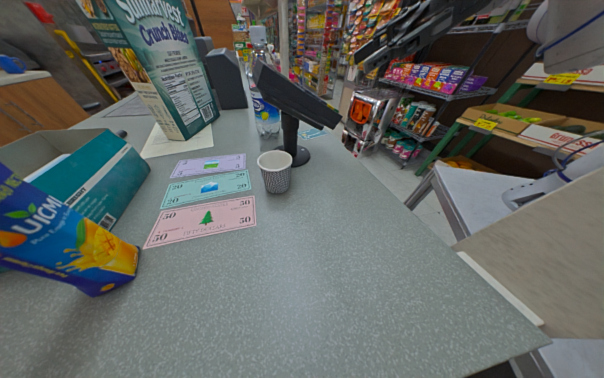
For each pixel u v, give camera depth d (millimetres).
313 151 394
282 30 803
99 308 174
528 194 475
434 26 229
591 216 134
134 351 150
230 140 441
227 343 151
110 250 168
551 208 148
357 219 246
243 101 624
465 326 160
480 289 181
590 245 137
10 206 111
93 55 2251
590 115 1192
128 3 293
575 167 419
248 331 156
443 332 156
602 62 236
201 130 487
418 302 172
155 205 273
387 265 197
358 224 239
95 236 158
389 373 138
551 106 1308
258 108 379
